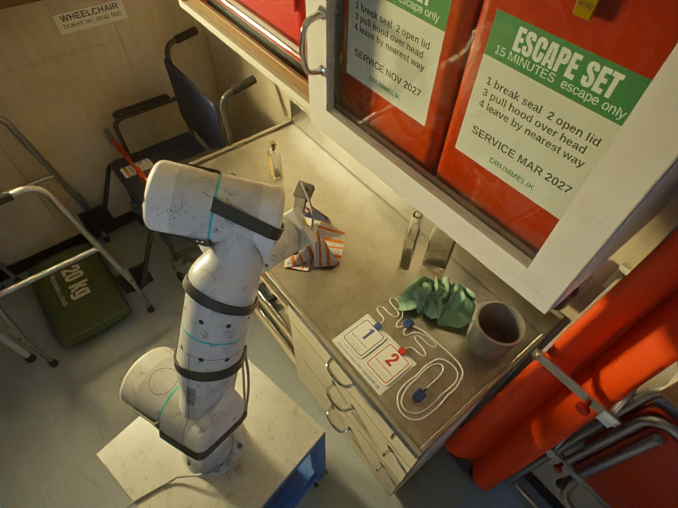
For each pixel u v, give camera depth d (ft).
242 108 6.860
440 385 3.508
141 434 3.599
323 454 4.244
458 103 2.024
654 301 2.157
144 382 2.462
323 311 3.890
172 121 7.126
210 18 3.584
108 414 5.834
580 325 2.374
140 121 6.779
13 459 5.481
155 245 7.583
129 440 3.569
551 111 1.677
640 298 2.079
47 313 6.387
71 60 5.663
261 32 3.207
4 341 5.722
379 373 3.541
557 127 1.690
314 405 5.980
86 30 5.556
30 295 6.906
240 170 4.983
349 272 4.159
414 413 3.354
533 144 1.811
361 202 4.731
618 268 2.934
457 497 5.358
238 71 6.285
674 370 3.039
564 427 2.973
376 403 3.365
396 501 5.310
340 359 3.576
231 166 5.019
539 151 1.805
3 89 5.409
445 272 4.193
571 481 3.915
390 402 3.412
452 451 4.822
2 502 5.202
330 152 5.168
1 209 6.319
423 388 3.489
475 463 4.754
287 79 3.076
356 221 4.560
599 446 3.654
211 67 6.952
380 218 4.596
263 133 5.359
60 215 6.950
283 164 5.068
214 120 5.572
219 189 1.872
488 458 4.319
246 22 3.307
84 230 5.169
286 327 5.403
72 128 6.209
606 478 3.799
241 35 3.299
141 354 6.358
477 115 1.964
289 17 2.827
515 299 3.852
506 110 1.832
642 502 3.597
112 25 5.702
